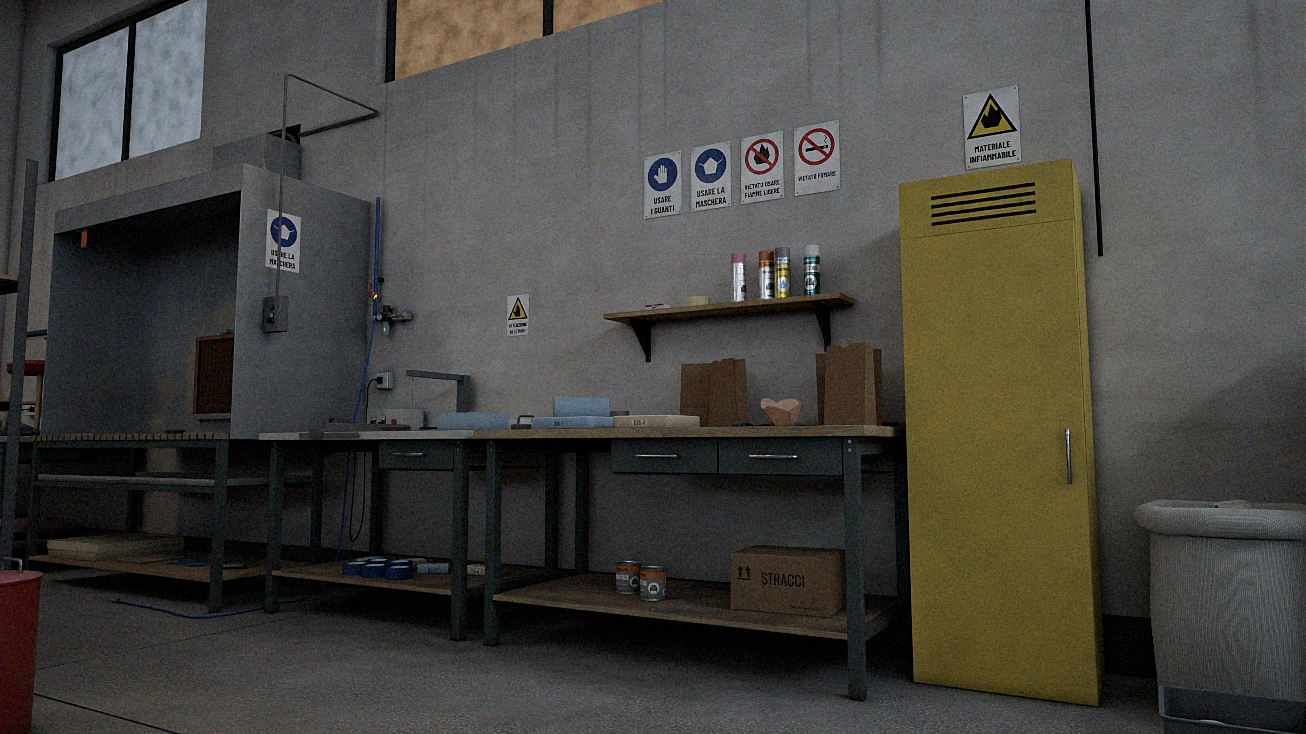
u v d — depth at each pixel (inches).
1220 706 87.01
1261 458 109.95
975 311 111.91
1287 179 110.99
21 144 282.67
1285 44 112.29
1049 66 126.49
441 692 108.27
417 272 187.54
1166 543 97.70
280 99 216.44
